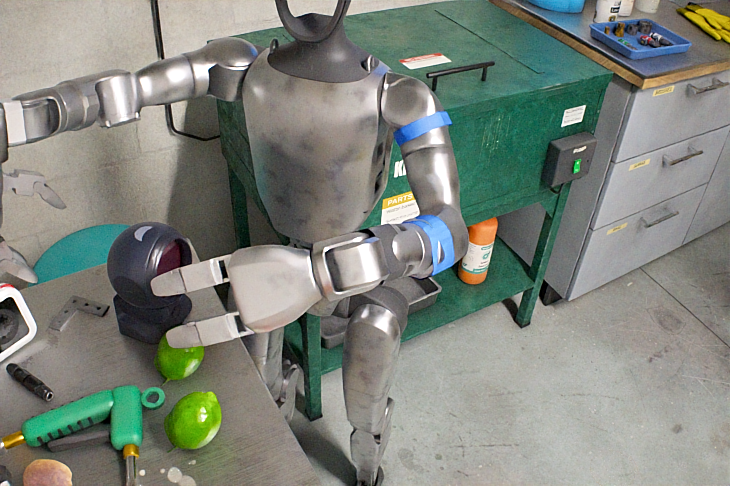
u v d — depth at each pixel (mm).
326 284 615
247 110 898
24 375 691
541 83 1371
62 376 713
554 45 1547
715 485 1587
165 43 1459
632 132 1605
